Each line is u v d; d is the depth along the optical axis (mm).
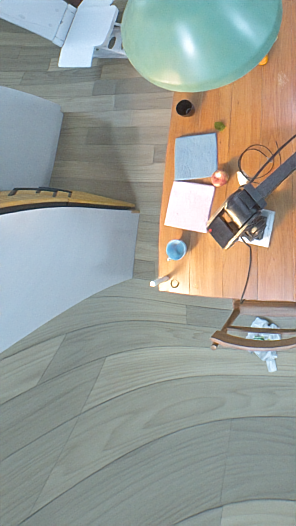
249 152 1333
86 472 1659
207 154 1339
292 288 1153
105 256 1597
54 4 2083
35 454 1705
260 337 1682
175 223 1253
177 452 1618
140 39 556
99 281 1549
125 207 1844
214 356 1692
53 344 1803
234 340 1077
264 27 590
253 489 1566
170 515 1590
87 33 2151
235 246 1217
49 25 2049
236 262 1197
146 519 1600
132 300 1822
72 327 1813
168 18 517
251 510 1558
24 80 2430
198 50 546
